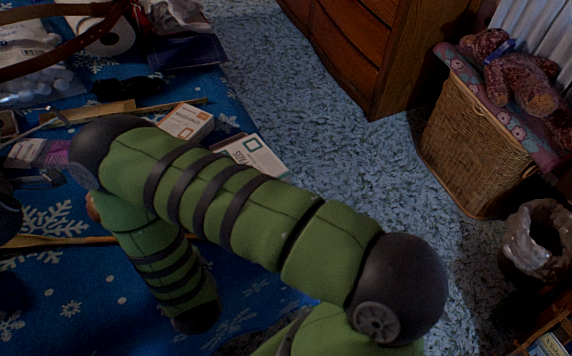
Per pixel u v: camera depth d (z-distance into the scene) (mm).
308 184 1820
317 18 2205
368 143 2074
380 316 430
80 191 911
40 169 916
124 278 829
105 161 501
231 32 2306
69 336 749
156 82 1148
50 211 868
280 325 1432
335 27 2068
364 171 1954
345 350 455
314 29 2273
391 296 429
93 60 1146
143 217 592
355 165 1963
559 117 1568
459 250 1832
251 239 462
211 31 1309
